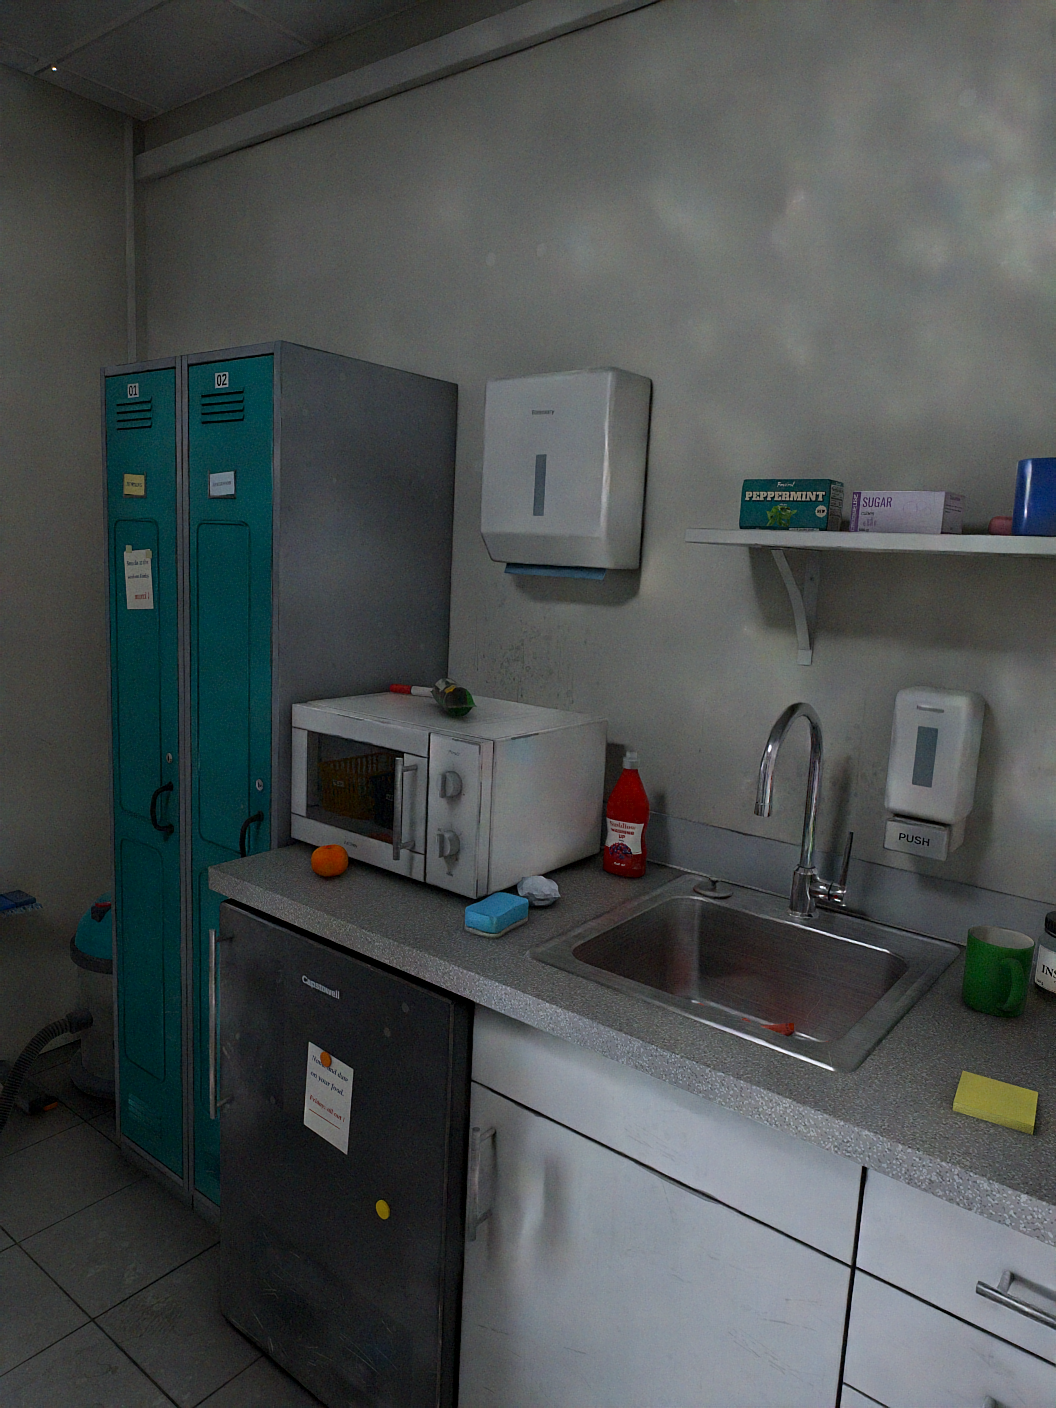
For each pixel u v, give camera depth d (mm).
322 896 1543
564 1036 1203
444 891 1591
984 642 1417
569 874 1706
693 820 1747
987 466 1392
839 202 1485
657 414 1714
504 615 1974
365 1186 1475
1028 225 1332
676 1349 1192
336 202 2161
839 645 1551
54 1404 1624
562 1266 1295
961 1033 1186
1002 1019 1229
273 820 1777
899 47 1412
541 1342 1332
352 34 2082
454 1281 1411
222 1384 1678
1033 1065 1117
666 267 1676
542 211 1823
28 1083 2490
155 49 2181
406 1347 1451
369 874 1656
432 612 2020
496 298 1910
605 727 1750
